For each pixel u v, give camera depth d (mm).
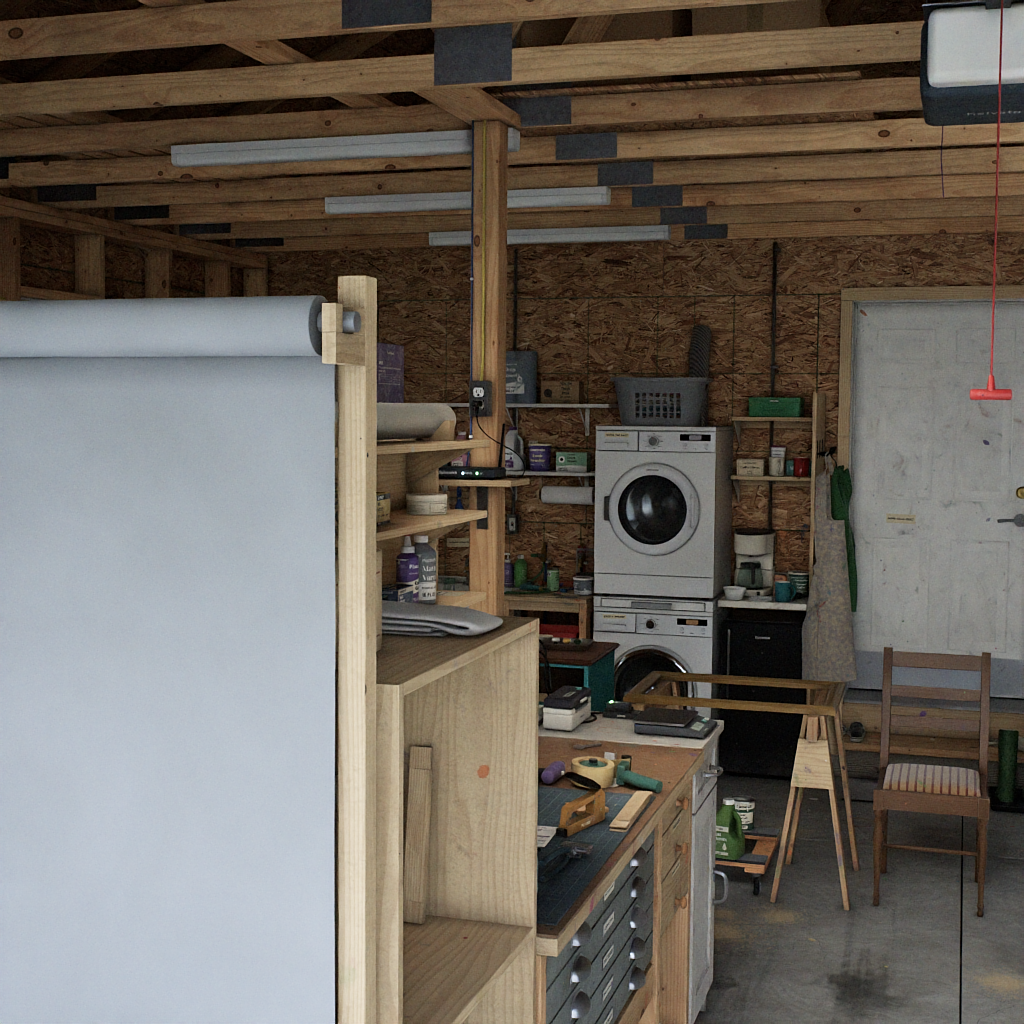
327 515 1784
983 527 7372
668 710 4293
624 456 7143
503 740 2514
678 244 7629
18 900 1954
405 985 2259
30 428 1903
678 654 7125
